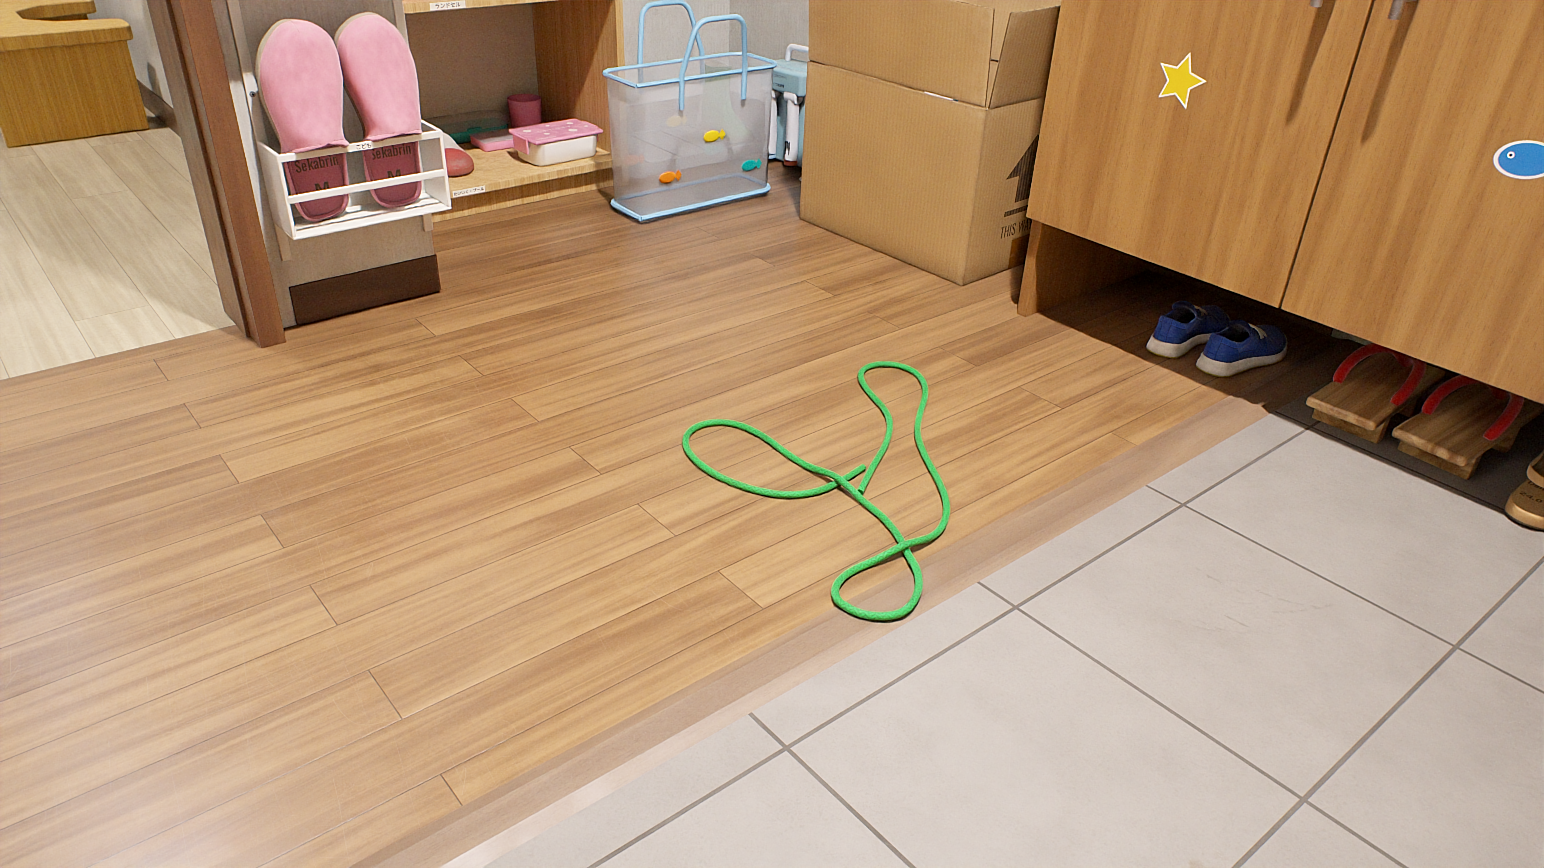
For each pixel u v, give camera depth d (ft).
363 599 3.425
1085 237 4.963
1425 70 3.679
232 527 3.726
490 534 3.743
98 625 3.279
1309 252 4.179
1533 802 2.882
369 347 4.931
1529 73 3.453
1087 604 3.529
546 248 6.051
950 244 5.749
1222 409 4.672
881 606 3.459
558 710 3.045
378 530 3.740
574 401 4.567
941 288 5.756
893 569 3.653
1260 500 4.097
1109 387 4.847
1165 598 3.570
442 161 4.944
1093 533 3.874
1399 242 3.913
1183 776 2.917
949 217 5.695
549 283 5.631
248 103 4.553
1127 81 4.558
